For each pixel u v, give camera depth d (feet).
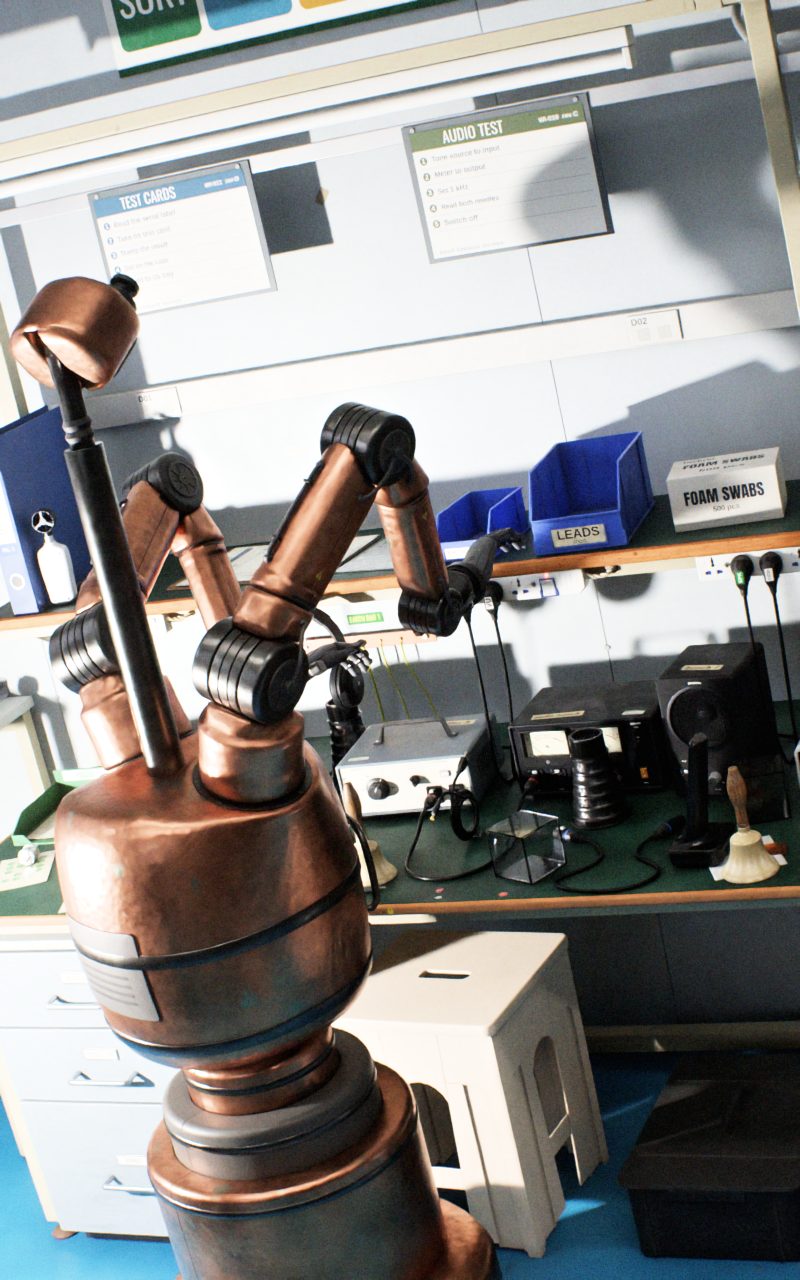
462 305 11.213
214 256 11.226
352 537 8.323
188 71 11.272
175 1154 9.659
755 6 9.692
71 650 8.980
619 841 9.849
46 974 10.823
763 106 9.860
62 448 11.946
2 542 11.466
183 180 11.128
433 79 9.722
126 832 8.287
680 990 12.281
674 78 10.003
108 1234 11.605
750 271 10.578
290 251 11.454
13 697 13.188
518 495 10.842
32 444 11.639
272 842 8.363
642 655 11.585
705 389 10.897
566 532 10.273
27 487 11.552
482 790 10.700
